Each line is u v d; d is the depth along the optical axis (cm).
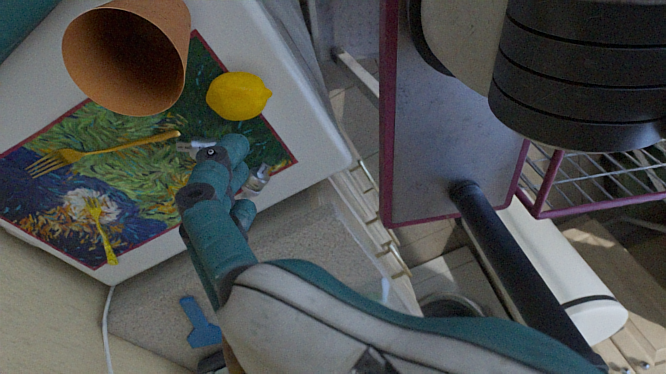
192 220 13.4
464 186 57.8
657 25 19.6
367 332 9.4
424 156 53.7
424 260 215.8
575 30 21.3
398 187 56.9
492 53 32.0
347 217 72.2
